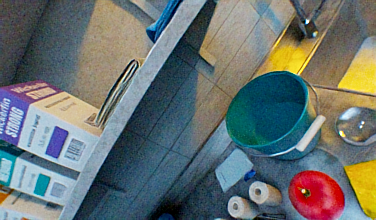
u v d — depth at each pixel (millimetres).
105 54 368
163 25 170
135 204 556
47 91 209
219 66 466
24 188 208
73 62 352
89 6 323
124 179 505
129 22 360
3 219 201
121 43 371
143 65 158
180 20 153
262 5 439
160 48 157
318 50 434
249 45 471
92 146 206
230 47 456
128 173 502
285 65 513
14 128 169
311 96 373
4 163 186
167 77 434
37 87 200
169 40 157
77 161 208
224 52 456
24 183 205
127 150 473
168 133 493
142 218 592
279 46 480
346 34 452
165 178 552
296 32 482
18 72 319
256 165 412
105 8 335
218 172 524
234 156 501
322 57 449
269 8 448
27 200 223
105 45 362
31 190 213
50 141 186
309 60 436
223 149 557
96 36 349
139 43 383
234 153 509
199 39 325
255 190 309
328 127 300
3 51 252
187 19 154
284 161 350
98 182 474
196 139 532
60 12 309
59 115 186
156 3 362
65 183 223
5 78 291
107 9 337
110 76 389
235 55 470
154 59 159
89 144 203
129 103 166
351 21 441
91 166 178
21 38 279
